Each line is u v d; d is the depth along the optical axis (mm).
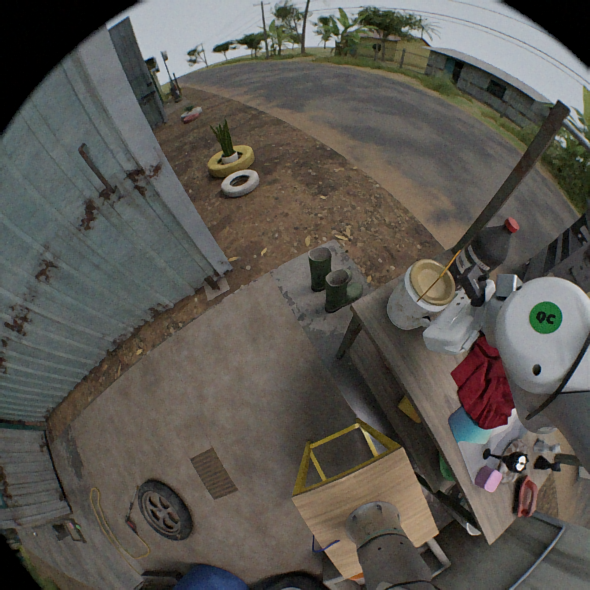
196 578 644
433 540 667
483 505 379
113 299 876
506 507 365
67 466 907
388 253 1487
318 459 1123
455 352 293
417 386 481
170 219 762
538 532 366
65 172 211
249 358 1277
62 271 482
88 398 1157
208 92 3661
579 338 71
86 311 767
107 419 1120
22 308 342
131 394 1190
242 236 1531
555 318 93
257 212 1600
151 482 971
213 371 1253
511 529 538
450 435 446
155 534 875
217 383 1234
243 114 2396
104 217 511
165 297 1204
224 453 1119
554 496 864
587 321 67
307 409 1201
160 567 751
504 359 127
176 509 908
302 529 990
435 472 812
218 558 876
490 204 366
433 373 489
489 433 439
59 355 760
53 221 296
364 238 1521
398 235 1537
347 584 675
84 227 461
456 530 850
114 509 880
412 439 862
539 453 405
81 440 1029
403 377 487
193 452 1110
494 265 370
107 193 442
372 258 1472
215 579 701
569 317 82
